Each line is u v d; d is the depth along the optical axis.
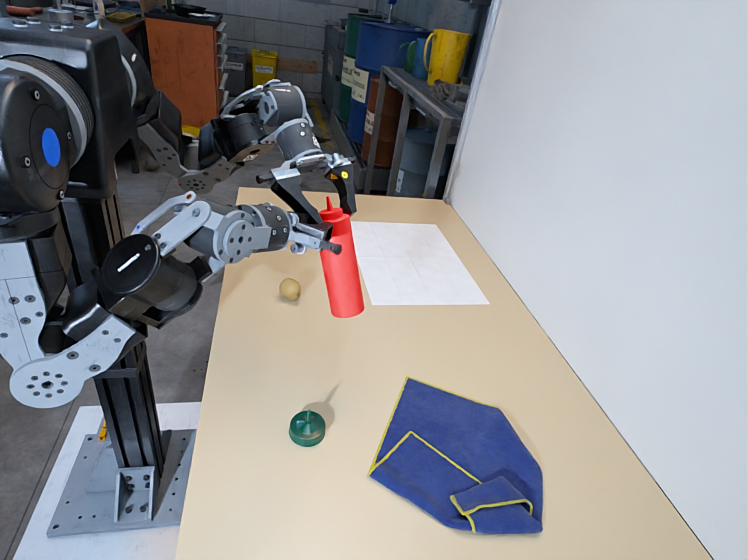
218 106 3.464
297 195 0.641
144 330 0.471
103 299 0.427
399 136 2.489
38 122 0.345
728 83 0.625
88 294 0.445
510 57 1.204
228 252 0.445
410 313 1.016
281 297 1.001
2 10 4.734
